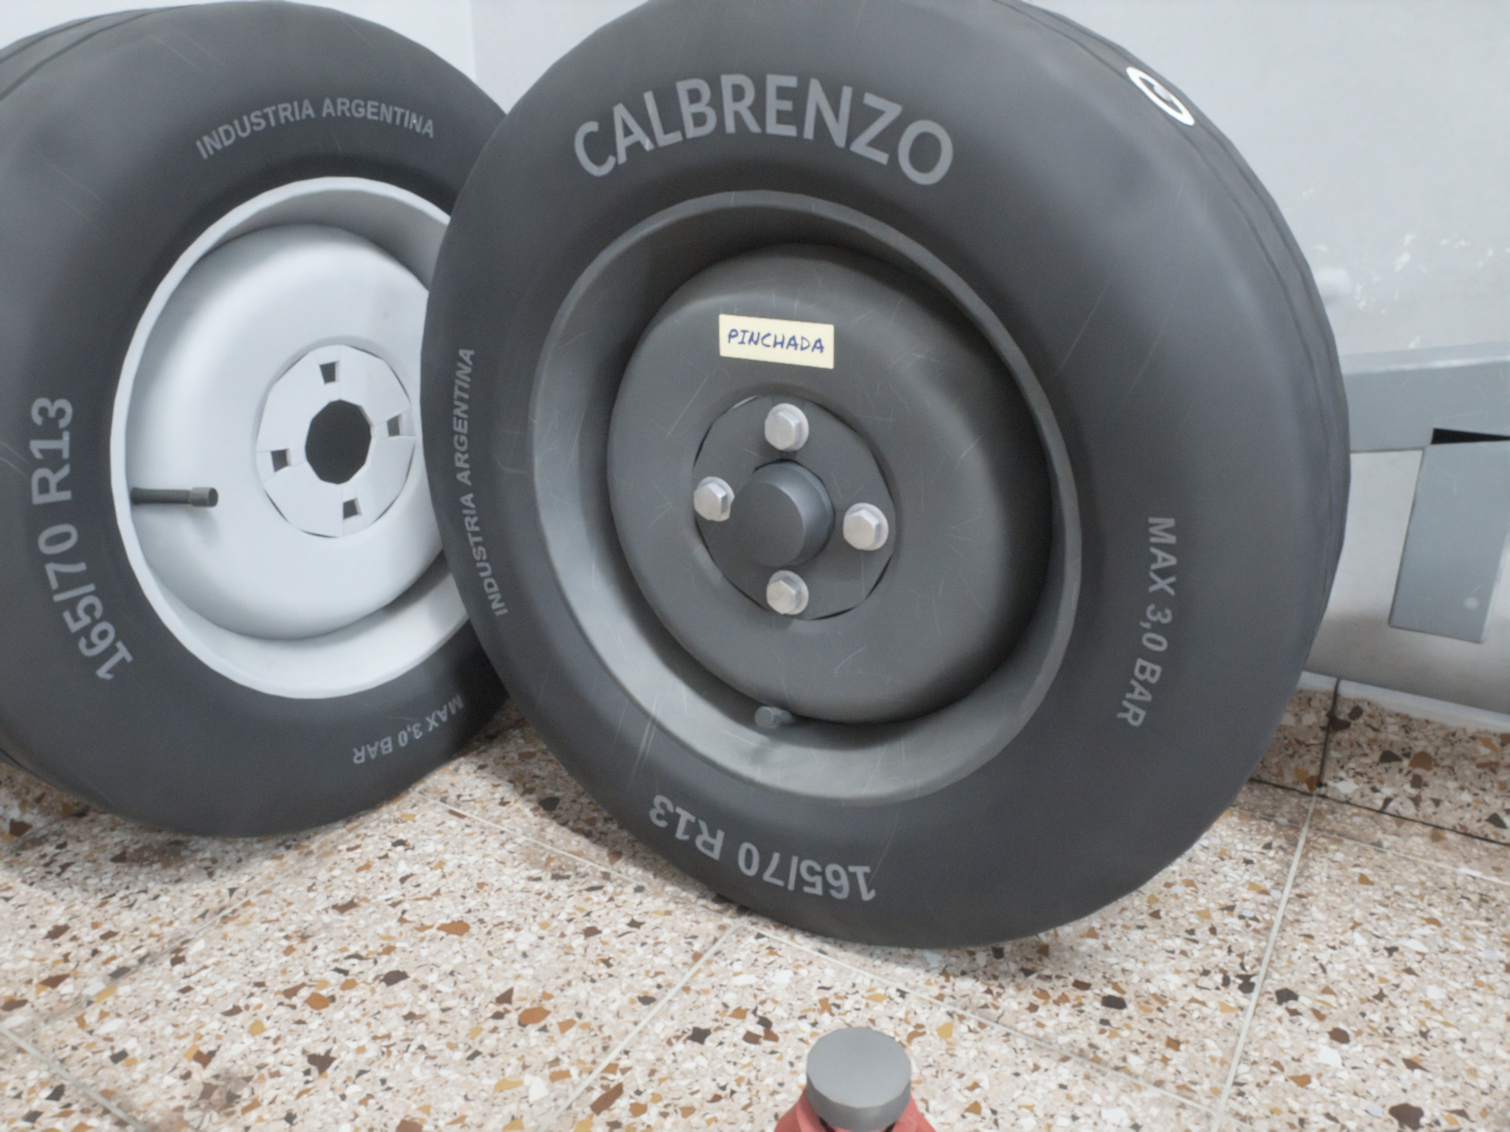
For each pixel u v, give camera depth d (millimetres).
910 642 643
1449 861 807
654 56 580
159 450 702
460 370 717
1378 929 743
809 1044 658
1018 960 720
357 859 825
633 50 589
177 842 847
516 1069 644
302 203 749
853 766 700
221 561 741
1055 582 598
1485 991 690
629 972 714
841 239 610
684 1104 620
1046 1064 642
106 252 615
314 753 797
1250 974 706
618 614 766
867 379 605
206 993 702
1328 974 705
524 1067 645
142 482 708
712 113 569
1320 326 560
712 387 662
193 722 712
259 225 750
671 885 793
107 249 615
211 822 750
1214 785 558
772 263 633
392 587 866
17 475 597
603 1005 689
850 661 671
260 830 787
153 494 703
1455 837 833
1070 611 569
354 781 833
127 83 618
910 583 634
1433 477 645
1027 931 646
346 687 827
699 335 650
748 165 573
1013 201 505
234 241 742
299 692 793
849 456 635
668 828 752
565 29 1031
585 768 778
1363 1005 681
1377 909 761
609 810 795
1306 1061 642
